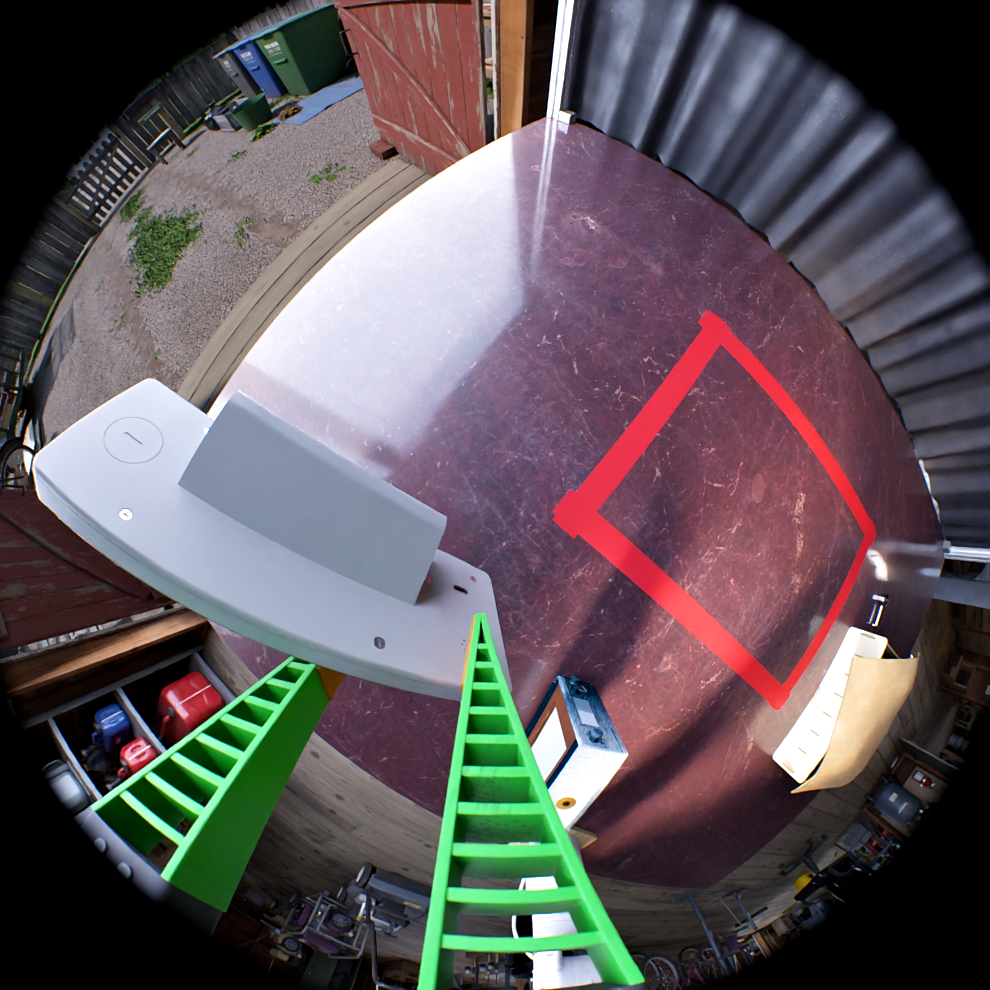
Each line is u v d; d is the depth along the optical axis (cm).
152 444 7.0
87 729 45.9
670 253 43.0
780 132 21.2
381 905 90.0
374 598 10.6
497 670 8.9
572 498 41.5
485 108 66.0
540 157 44.1
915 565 40.2
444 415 42.0
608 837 38.9
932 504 40.8
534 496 41.6
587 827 39.1
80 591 59.9
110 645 59.7
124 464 5.8
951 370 22.0
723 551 41.1
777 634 40.4
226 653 120.5
